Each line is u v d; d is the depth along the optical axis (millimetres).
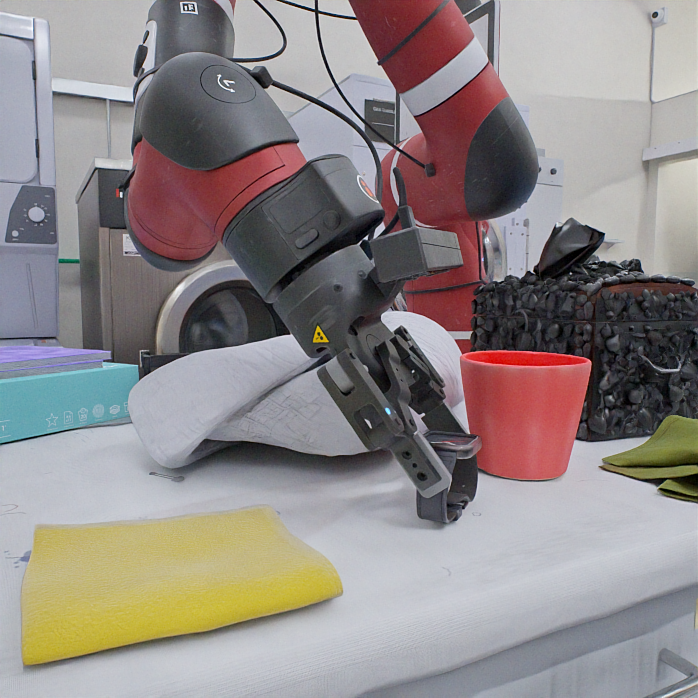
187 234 490
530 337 712
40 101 2017
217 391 501
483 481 496
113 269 2033
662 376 636
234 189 400
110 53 3238
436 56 672
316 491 473
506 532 392
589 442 632
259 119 405
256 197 402
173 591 281
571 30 4702
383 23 665
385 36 674
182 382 527
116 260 2035
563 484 492
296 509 434
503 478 505
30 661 244
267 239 399
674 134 5012
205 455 543
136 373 752
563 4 4643
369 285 404
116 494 464
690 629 456
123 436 652
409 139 868
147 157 443
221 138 396
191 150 402
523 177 747
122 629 259
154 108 413
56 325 2320
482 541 378
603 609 343
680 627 450
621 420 638
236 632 276
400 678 284
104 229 2011
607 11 4858
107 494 465
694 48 5373
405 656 283
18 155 1999
